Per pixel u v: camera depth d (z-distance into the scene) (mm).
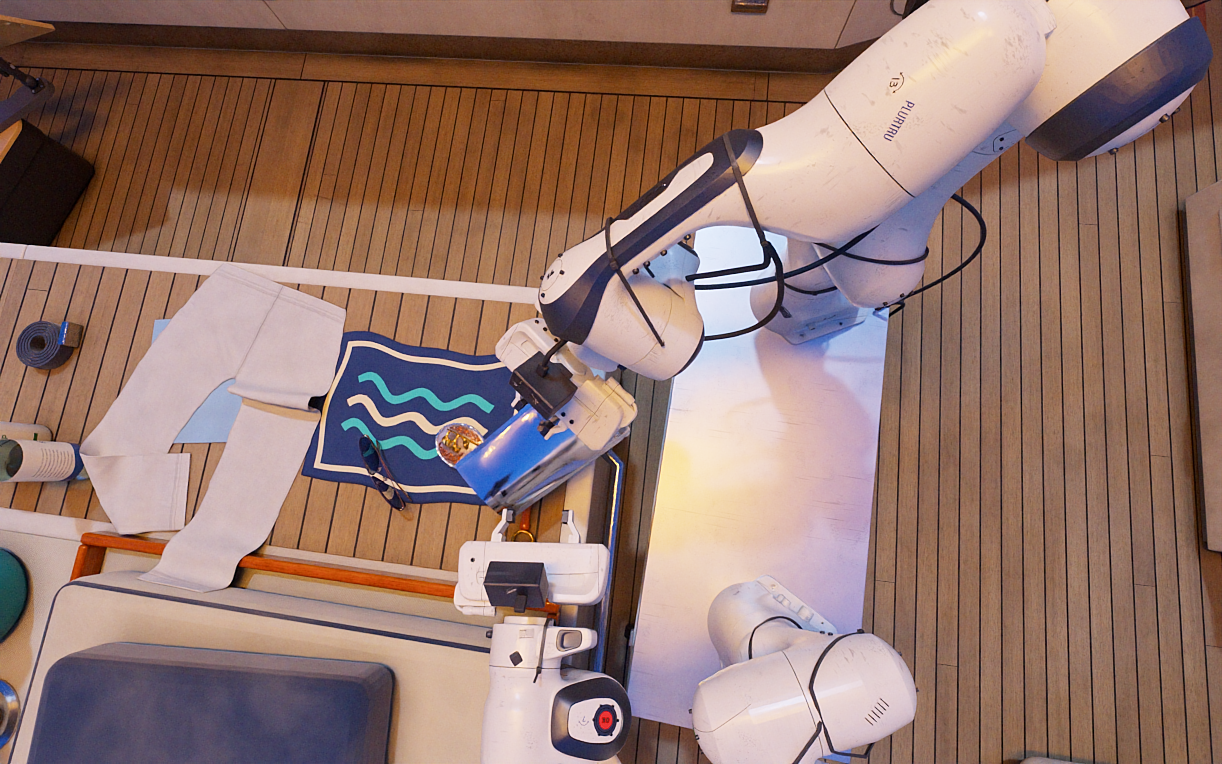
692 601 968
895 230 625
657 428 1511
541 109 1718
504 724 599
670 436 1022
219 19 1720
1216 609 1320
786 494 986
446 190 1696
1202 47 342
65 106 1878
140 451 981
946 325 1493
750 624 779
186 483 963
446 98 1754
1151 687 1303
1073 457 1407
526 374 618
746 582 963
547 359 593
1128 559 1355
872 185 383
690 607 966
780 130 407
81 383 1020
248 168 1771
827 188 392
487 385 951
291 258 1701
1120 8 344
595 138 1684
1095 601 1345
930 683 1344
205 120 1818
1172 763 1272
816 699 577
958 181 564
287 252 1705
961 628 1360
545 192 1666
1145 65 344
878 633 1374
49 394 1022
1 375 1037
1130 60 345
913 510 1417
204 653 755
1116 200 1513
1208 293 1375
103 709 692
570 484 915
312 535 932
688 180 430
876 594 1390
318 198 1730
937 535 1402
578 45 1649
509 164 1693
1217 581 1330
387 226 1692
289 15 1669
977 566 1381
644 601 975
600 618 952
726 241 1080
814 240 432
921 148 362
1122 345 1445
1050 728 1306
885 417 1464
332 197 1726
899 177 377
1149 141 1535
